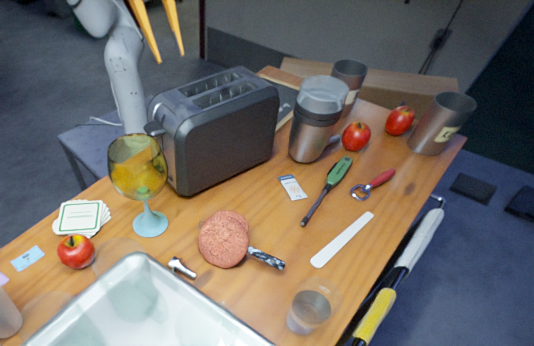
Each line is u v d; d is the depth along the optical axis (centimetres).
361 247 63.1
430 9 183.5
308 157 72.9
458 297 165.7
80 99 263.6
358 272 60.0
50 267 60.6
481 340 153.5
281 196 70.4
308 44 234.6
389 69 214.0
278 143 80.3
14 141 234.2
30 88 272.5
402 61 206.8
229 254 58.5
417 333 155.2
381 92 137.1
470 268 175.2
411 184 72.6
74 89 271.7
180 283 57.1
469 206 199.7
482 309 162.1
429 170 75.1
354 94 80.6
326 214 67.7
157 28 334.4
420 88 134.9
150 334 53.5
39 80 279.4
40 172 216.3
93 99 263.6
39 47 311.3
